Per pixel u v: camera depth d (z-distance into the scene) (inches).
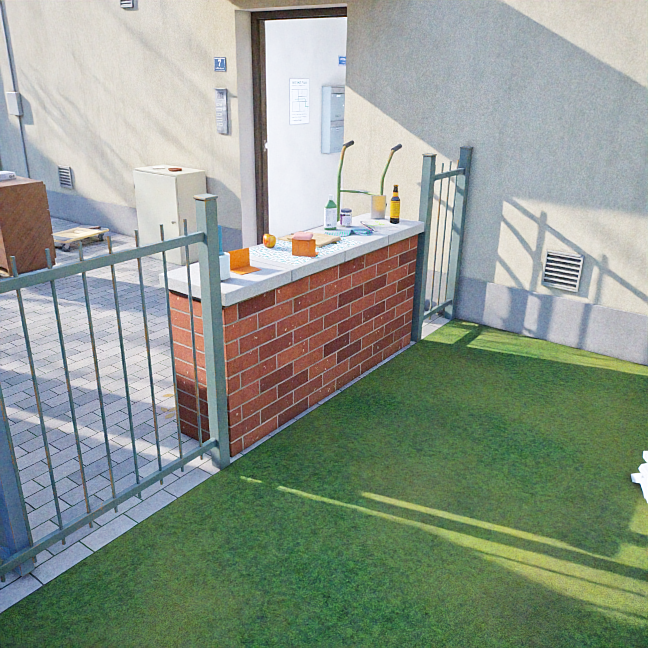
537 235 159.23
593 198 148.56
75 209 280.55
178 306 109.36
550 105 148.16
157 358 151.74
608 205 147.03
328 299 126.49
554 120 148.62
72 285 201.85
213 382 103.38
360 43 172.95
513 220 161.83
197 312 106.69
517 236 162.45
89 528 95.23
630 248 146.94
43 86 268.19
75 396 133.52
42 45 260.03
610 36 136.60
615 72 138.07
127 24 226.00
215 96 210.22
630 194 143.52
